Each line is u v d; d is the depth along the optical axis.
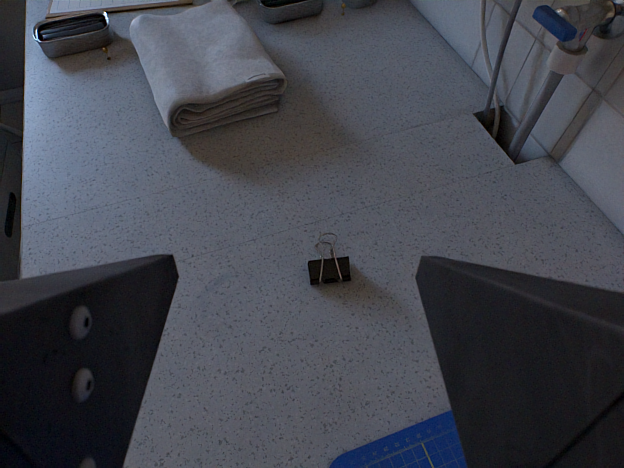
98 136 0.551
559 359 0.066
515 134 0.541
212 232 0.470
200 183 0.509
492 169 0.526
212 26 0.608
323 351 0.397
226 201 0.494
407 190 0.506
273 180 0.512
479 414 0.095
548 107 0.521
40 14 0.710
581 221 0.483
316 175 0.517
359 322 0.414
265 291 0.431
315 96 0.599
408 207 0.492
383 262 0.451
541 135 0.544
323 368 0.389
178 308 0.420
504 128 0.604
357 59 0.648
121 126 0.562
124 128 0.560
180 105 0.513
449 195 0.502
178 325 0.410
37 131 0.555
